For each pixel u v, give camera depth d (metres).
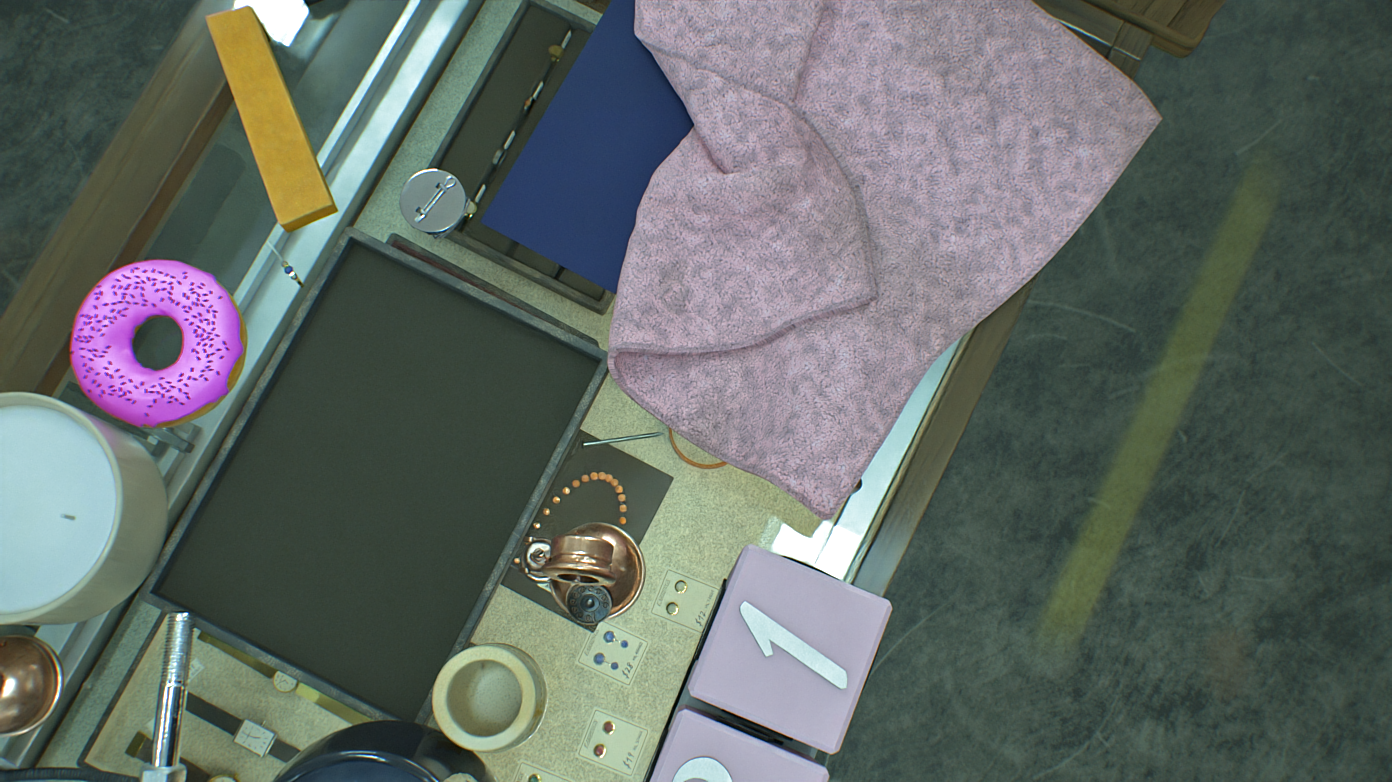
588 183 0.877
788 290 0.850
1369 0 1.909
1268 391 1.803
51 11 1.876
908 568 1.752
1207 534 1.766
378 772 0.791
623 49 0.895
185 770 0.793
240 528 0.827
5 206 1.823
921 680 1.726
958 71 0.891
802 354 0.818
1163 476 1.779
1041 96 0.889
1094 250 1.835
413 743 0.723
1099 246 1.836
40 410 0.775
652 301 0.844
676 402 0.848
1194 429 1.791
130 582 0.802
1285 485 1.779
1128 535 1.764
